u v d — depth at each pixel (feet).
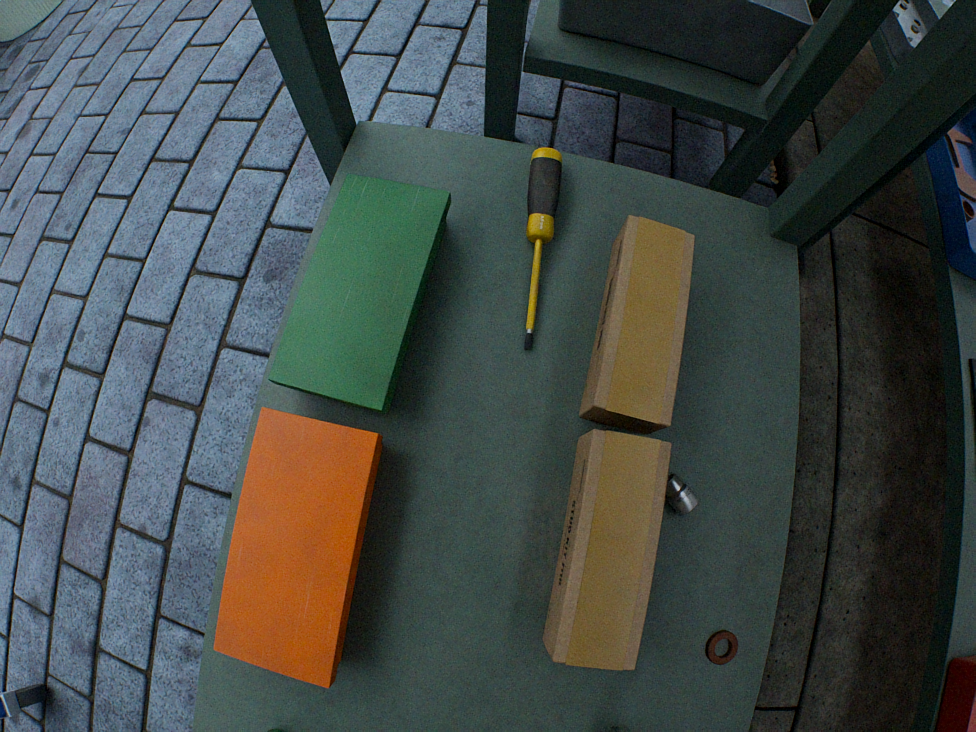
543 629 1.295
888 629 1.699
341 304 1.348
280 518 1.198
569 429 1.442
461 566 1.336
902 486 1.869
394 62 2.555
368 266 1.379
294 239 2.231
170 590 1.803
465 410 1.448
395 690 1.236
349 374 1.299
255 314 2.131
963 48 0.669
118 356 2.061
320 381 1.292
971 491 1.279
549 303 1.539
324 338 1.322
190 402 2.025
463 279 1.551
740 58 1.655
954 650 1.133
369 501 1.350
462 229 1.597
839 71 1.346
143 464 1.942
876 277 2.147
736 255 1.610
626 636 1.113
